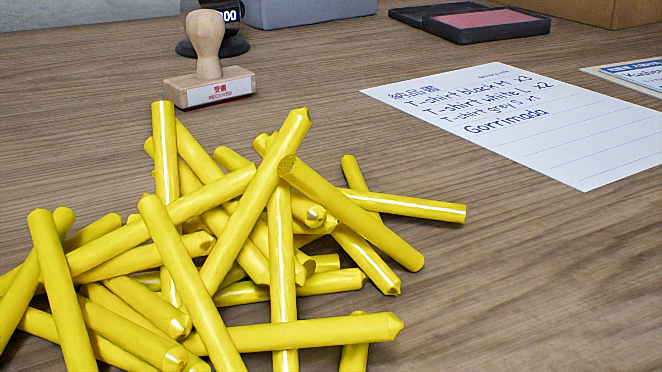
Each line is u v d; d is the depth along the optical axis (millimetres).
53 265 242
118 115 475
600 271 296
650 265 300
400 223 335
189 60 603
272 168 243
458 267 299
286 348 224
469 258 306
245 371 218
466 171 390
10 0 698
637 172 387
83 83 542
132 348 217
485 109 484
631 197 360
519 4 801
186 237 247
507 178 381
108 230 318
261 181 243
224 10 601
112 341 230
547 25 680
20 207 351
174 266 234
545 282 288
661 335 257
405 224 334
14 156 410
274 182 245
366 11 764
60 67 583
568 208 349
